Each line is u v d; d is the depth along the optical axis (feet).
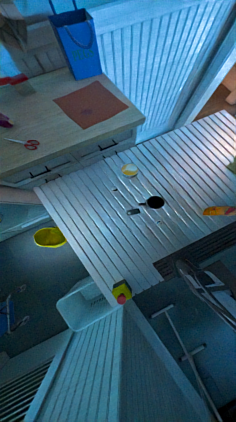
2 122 1.462
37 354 3.243
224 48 2.475
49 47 1.582
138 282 1.634
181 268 1.370
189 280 1.112
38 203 2.441
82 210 1.777
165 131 4.986
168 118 4.267
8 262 4.036
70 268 4.014
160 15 1.744
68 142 1.585
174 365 3.395
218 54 2.599
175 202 1.810
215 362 3.554
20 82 1.579
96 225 1.768
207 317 3.772
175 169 1.917
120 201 1.807
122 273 1.618
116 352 2.220
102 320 3.086
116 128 1.633
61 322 3.719
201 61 2.719
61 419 1.697
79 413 1.677
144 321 3.611
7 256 4.072
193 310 3.806
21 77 1.545
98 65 1.692
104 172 1.936
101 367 2.094
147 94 2.937
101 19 1.540
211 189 1.880
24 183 2.077
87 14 1.331
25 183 2.089
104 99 1.719
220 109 5.279
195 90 3.450
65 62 1.786
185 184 1.866
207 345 3.633
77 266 4.027
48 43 1.539
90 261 1.655
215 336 3.678
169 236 1.715
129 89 2.615
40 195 1.816
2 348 3.583
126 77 2.354
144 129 4.274
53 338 3.545
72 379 2.110
